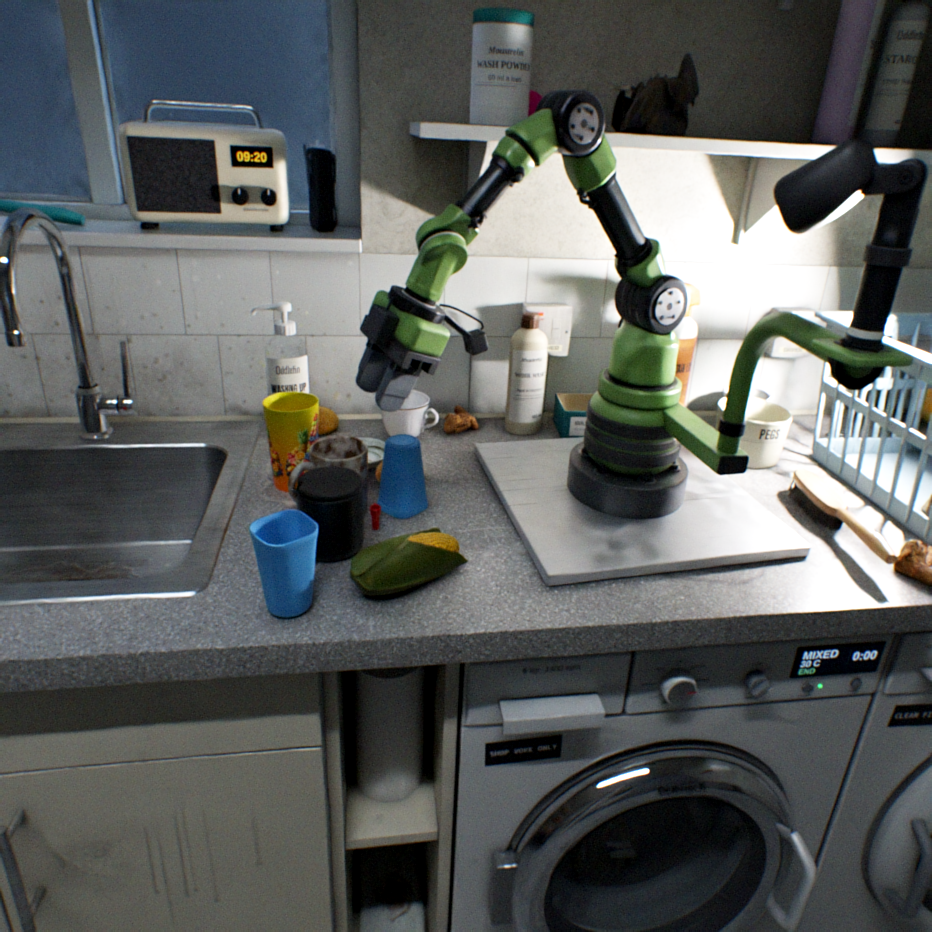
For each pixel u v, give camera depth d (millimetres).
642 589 853
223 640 735
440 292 786
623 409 951
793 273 1313
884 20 1168
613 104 1156
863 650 929
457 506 1017
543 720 849
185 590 801
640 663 882
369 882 1241
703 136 1198
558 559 873
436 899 1036
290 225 1273
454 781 936
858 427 1227
